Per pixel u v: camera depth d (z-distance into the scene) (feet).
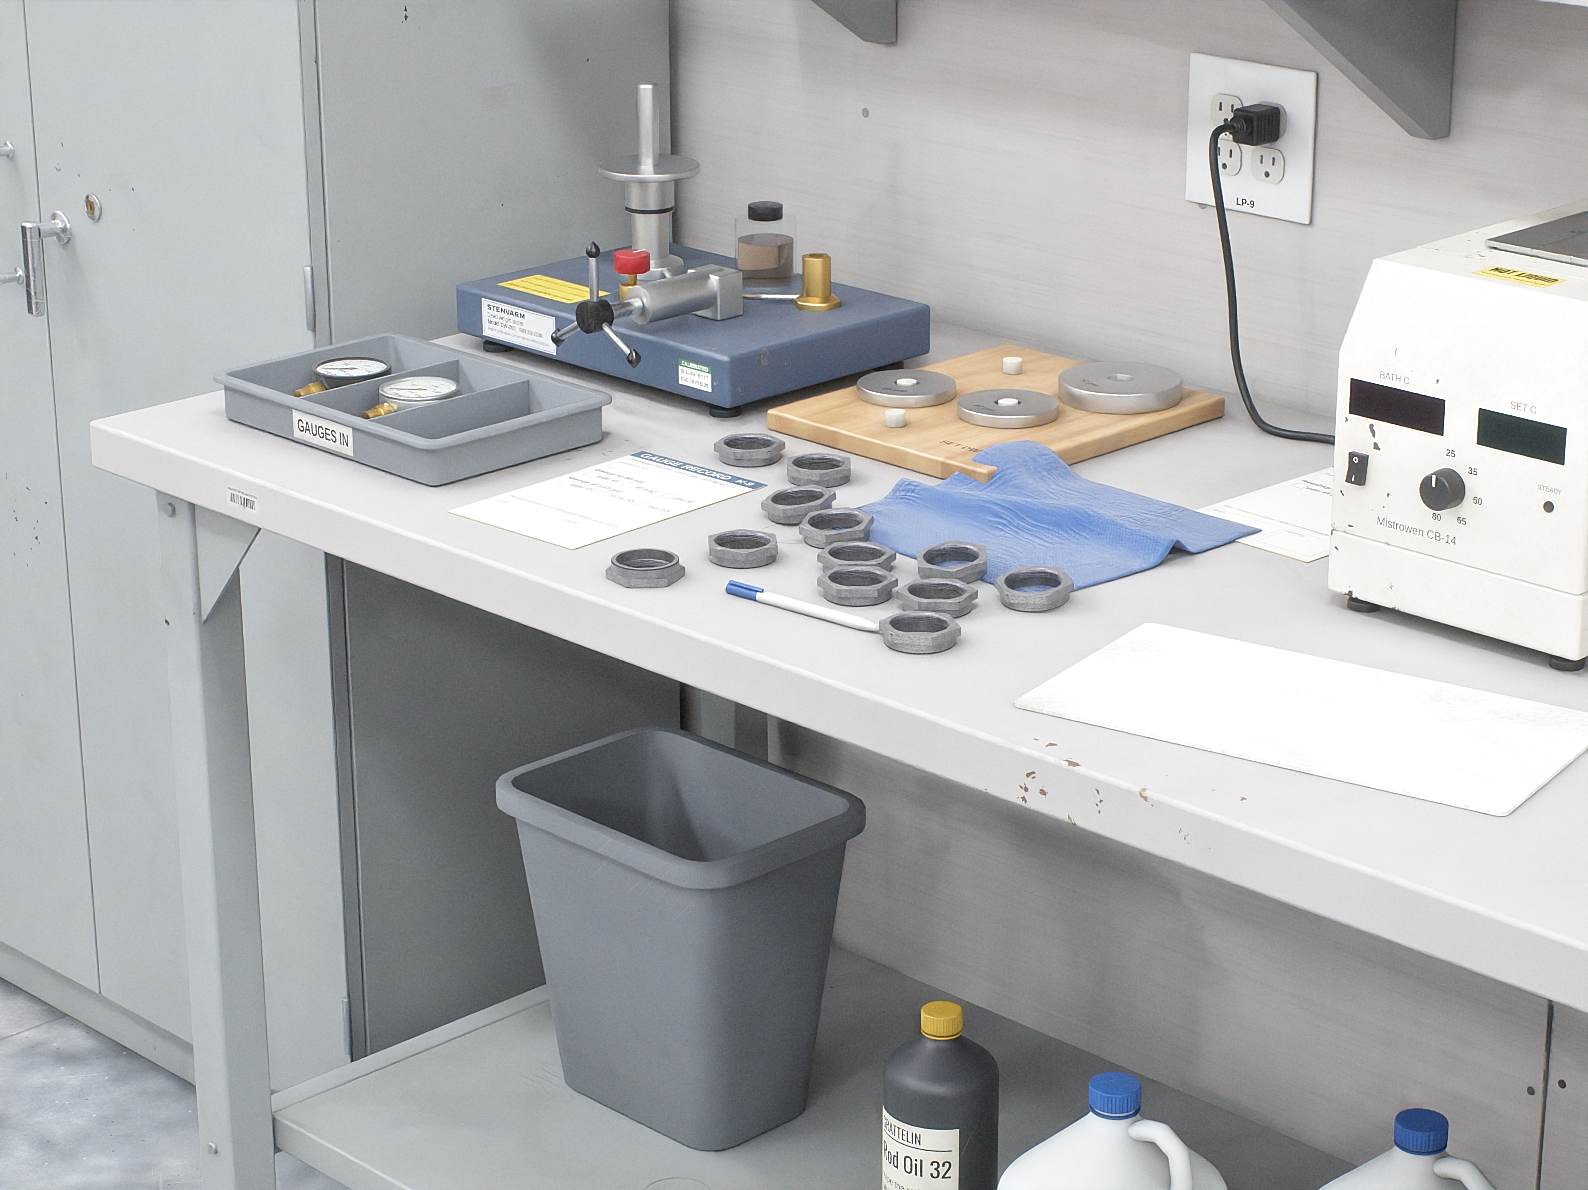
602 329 9.618
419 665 11.123
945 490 8.850
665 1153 10.168
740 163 11.254
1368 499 7.998
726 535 8.563
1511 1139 9.906
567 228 11.134
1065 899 10.976
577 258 10.627
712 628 8.048
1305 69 9.539
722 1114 10.113
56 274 11.476
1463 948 6.605
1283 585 8.315
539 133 10.958
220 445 9.456
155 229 10.994
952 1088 9.305
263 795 11.318
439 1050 10.804
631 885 9.957
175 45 10.678
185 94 10.701
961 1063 9.349
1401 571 7.978
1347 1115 10.334
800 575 8.402
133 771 11.869
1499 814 6.969
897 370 9.788
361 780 11.063
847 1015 11.021
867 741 7.678
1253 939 10.439
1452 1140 10.064
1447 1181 8.570
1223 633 7.999
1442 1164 8.549
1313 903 6.851
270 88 10.377
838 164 10.932
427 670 11.152
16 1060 12.486
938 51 10.510
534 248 11.055
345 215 10.491
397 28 10.465
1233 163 9.765
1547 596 7.702
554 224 11.091
